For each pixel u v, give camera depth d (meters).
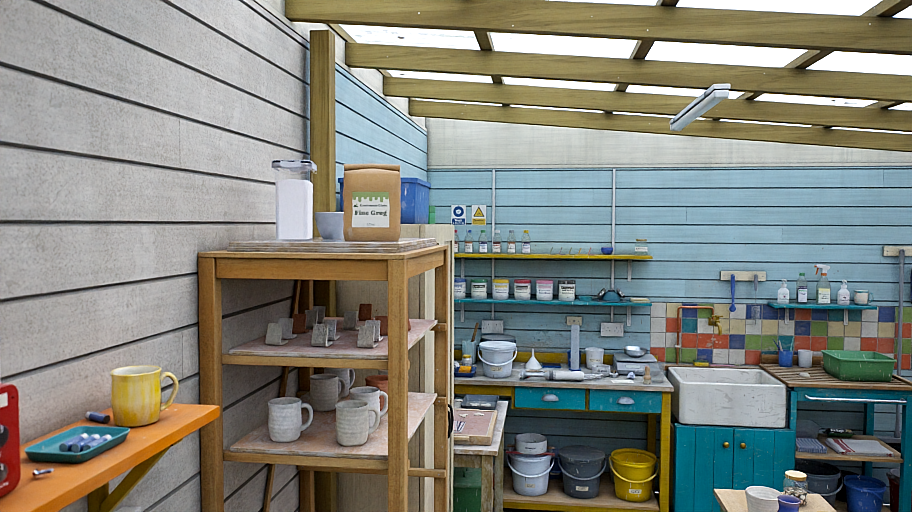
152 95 1.434
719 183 4.464
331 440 1.735
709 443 3.975
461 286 4.572
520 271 4.664
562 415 4.667
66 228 1.181
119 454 1.038
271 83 2.052
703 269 4.500
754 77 2.622
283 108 2.156
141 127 1.397
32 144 1.100
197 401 1.634
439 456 2.239
